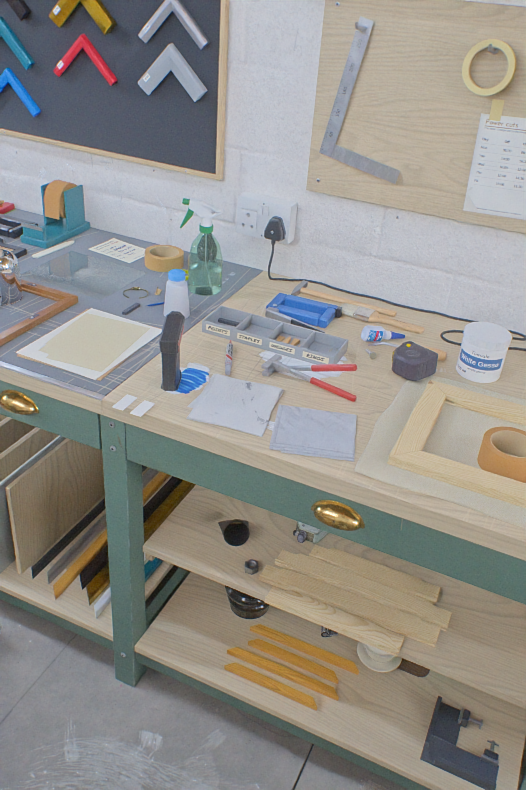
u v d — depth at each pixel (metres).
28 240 2.027
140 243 2.104
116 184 2.100
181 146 1.928
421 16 1.553
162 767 1.744
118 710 1.858
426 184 1.708
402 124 1.669
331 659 1.818
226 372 1.518
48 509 2.030
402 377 1.567
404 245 1.821
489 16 1.502
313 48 1.697
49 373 1.483
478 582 1.276
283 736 1.830
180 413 1.396
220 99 1.819
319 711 1.715
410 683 1.796
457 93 1.592
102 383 1.466
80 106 2.001
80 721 1.827
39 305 1.733
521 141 1.582
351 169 1.766
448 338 1.735
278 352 1.615
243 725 1.847
